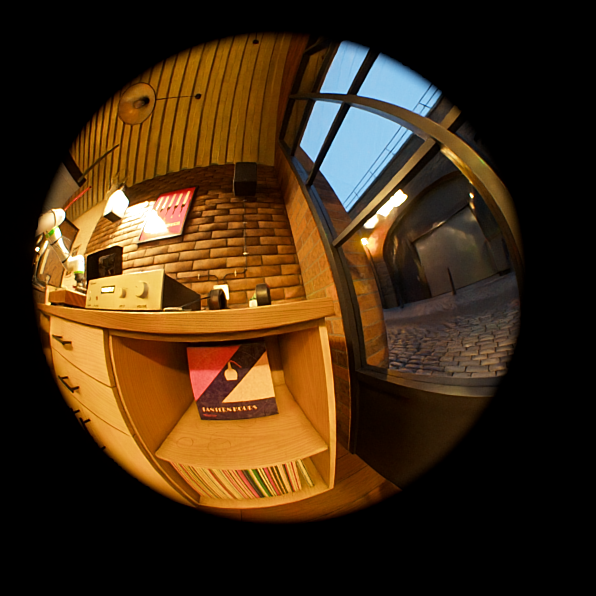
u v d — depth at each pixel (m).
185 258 0.707
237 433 0.221
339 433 0.349
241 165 0.774
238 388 0.356
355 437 0.253
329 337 0.556
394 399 0.192
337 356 0.487
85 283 0.291
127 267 0.569
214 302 0.297
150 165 0.776
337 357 0.487
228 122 0.825
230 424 0.263
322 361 0.227
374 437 0.178
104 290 0.175
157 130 0.525
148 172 0.825
